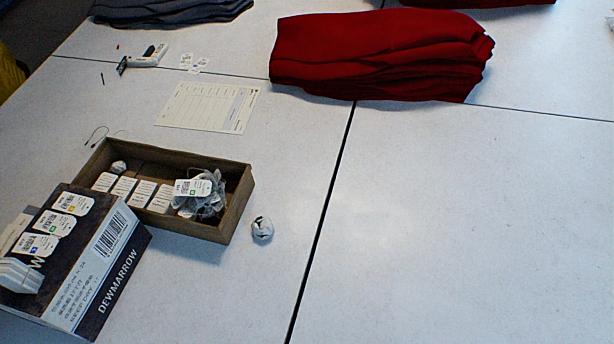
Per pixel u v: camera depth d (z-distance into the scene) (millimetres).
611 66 1192
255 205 1030
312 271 908
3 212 1104
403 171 1044
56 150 1227
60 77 1450
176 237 998
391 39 1112
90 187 1089
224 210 1007
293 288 889
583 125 1072
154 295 913
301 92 1263
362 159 1081
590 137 1046
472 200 972
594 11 1354
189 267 946
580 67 1203
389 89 1138
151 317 883
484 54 1130
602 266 846
